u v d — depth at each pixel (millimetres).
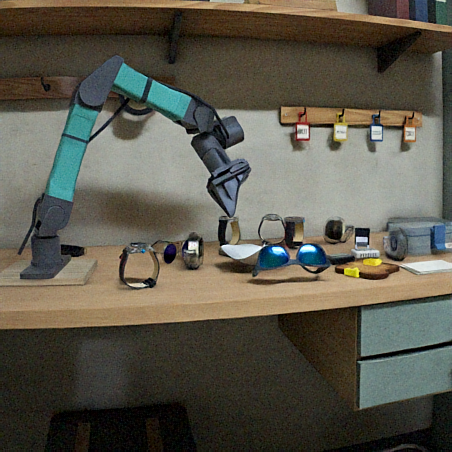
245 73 1461
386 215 1636
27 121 1268
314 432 1602
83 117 980
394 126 1627
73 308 759
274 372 1544
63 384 1333
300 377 1573
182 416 1304
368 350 945
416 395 989
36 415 1307
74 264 1024
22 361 1291
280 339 1544
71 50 1295
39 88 1257
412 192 1662
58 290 861
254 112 1477
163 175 1403
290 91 1508
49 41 1272
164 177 1404
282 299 872
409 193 1659
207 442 1485
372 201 1617
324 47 1534
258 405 1533
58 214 949
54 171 958
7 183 1259
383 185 1626
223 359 1488
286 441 1572
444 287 980
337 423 1628
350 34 1411
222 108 1446
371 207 1617
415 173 1662
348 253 1264
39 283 884
